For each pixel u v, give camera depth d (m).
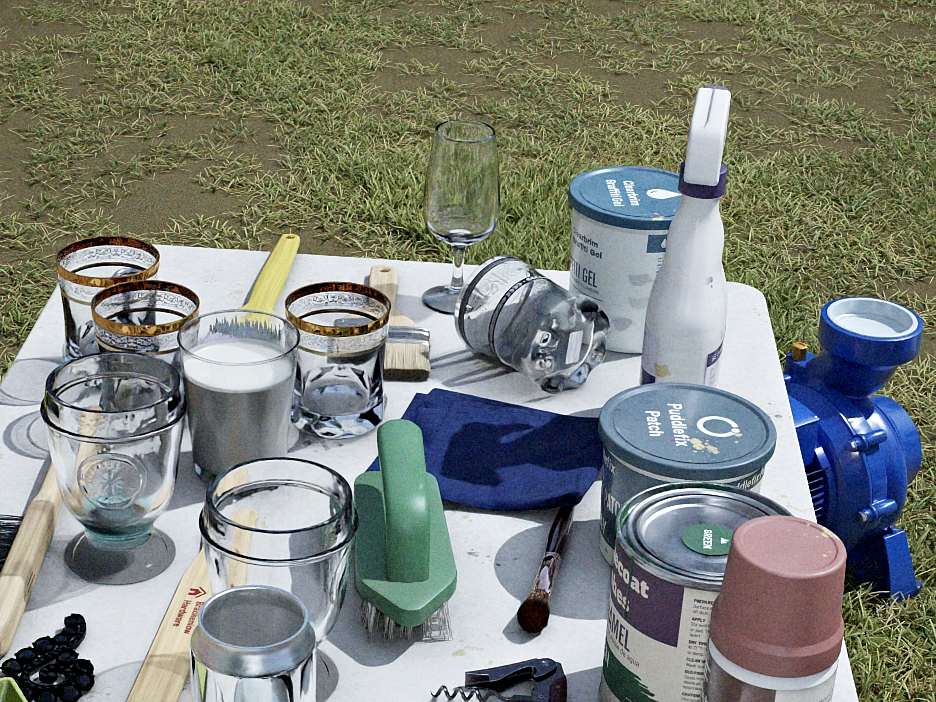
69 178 3.718
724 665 0.912
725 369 1.502
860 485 2.432
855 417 2.462
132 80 4.282
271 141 3.995
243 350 1.313
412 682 1.114
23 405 1.389
